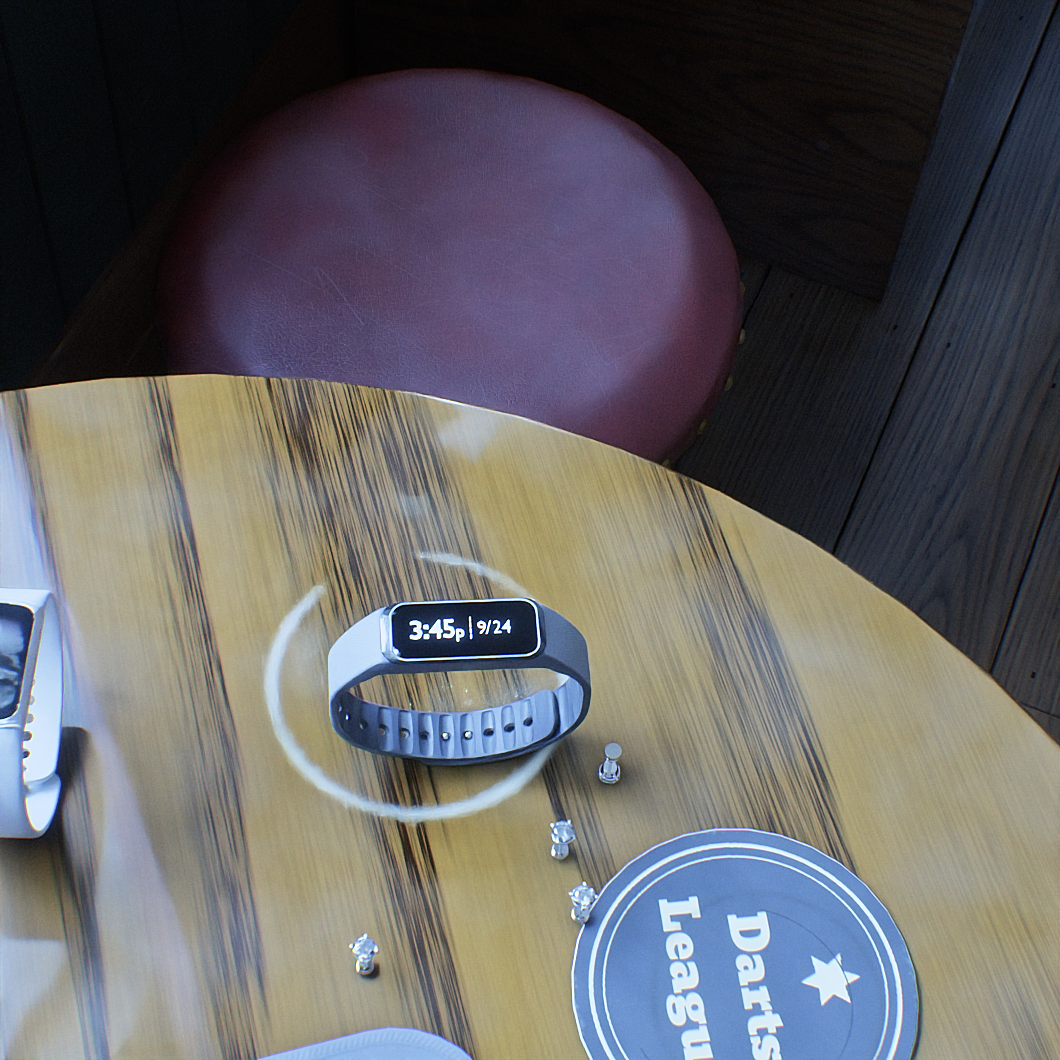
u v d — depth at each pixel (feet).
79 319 4.611
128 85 4.461
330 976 1.755
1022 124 5.801
